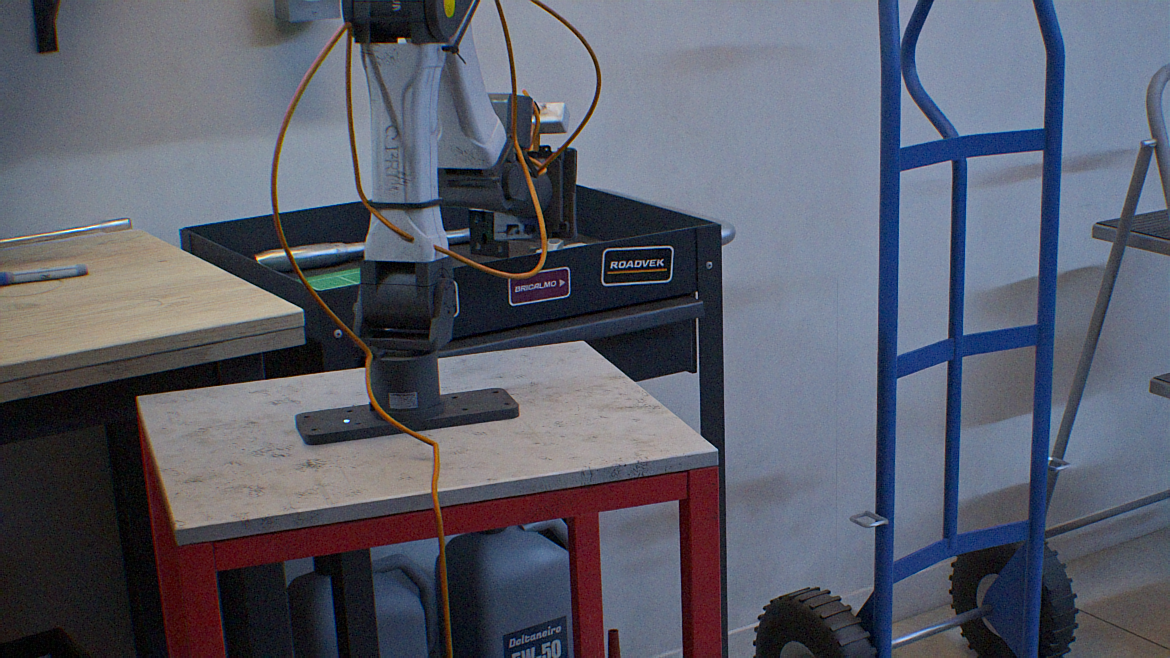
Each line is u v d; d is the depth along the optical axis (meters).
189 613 1.427
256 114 2.280
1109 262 2.943
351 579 2.001
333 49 2.321
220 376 1.836
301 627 2.320
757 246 2.827
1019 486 3.342
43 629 2.279
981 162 3.073
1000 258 3.159
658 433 1.611
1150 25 3.243
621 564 2.824
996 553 2.947
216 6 2.211
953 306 2.640
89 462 2.262
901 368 2.576
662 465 1.553
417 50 1.556
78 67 2.127
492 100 1.819
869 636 2.712
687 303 2.155
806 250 2.889
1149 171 3.341
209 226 2.236
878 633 2.677
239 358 1.843
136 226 2.222
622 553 2.820
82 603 2.303
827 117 2.846
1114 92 3.230
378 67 1.567
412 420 1.619
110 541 2.306
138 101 2.183
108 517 2.296
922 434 3.153
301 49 2.294
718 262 2.198
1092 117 3.211
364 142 2.382
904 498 3.166
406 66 1.561
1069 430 3.110
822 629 2.670
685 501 1.583
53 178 2.143
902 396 3.100
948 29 2.952
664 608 2.900
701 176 2.728
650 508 2.831
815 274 2.913
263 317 1.795
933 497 3.210
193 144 2.240
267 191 2.317
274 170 1.508
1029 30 3.063
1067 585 2.903
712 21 2.667
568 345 1.888
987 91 3.040
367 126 2.378
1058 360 3.319
